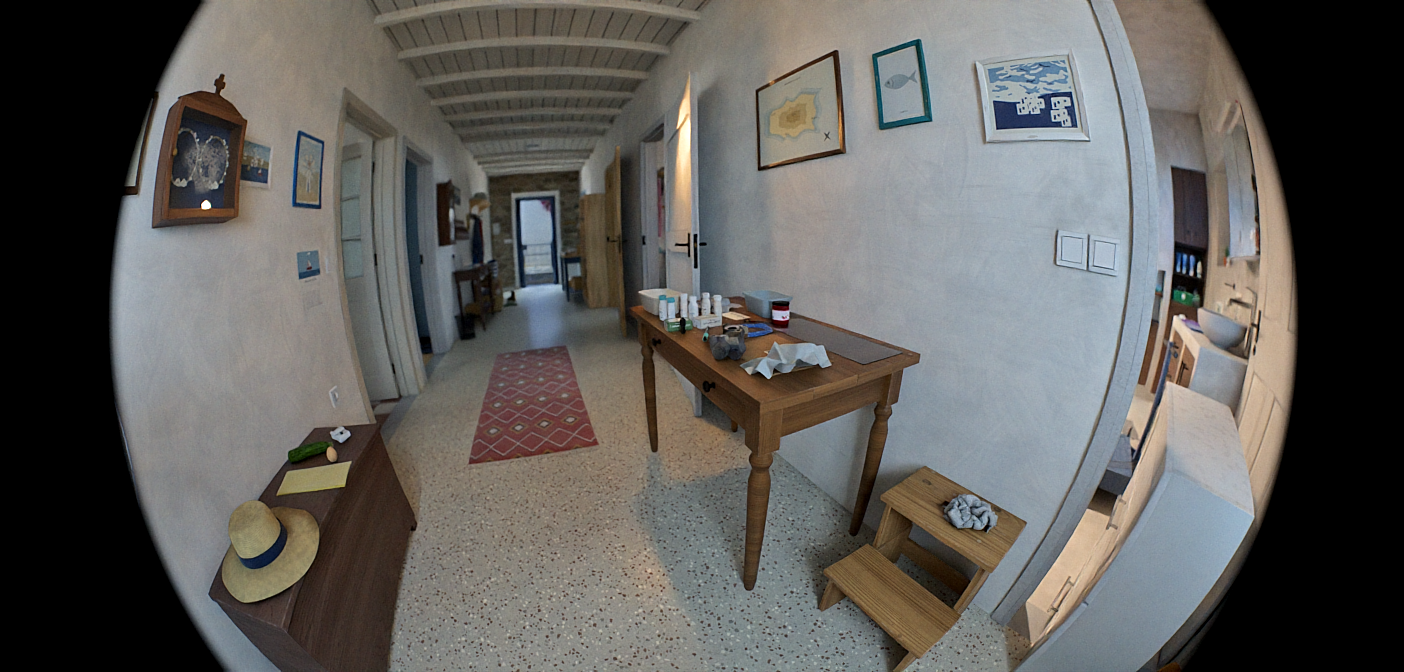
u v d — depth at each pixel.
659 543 1.215
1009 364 0.733
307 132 0.796
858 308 1.236
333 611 0.346
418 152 2.428
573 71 2.676
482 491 1.401
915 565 0.979
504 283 7.661
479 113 3.270
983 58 0.614
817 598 0.928
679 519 1.349
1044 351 0.636
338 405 1.144
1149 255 0.342
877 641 0.718
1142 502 0.292
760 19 1.422
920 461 1.015
